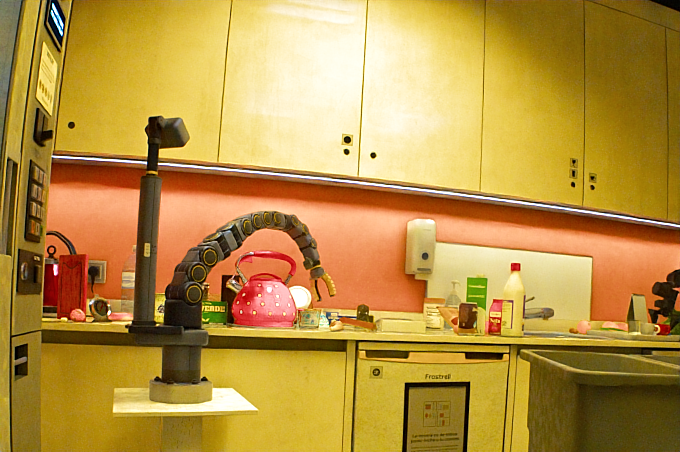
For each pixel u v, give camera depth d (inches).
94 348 61.42
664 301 94.69
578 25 91.54
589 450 38.15
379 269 95.99
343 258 94.04
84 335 62.84
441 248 98.56
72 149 69.23
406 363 72.26
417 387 72.78
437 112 84.25
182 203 85.94
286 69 77.18
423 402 73.11
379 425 71.51
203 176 86.71
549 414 45.14
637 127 95.92
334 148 79.76
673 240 115.48
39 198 32.78
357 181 87.71
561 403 42.06
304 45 77.77
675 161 98.91
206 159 74.54
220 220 87.82
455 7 84.51
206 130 74.35
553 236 106.11
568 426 40.22
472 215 100.80
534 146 89.54
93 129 69.90
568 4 90.82
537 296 104.80
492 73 86.82
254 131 76.29
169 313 54.72
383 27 81.15
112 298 83.39
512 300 77.36
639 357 52.46
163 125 53.08
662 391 37.33
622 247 111.26
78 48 68.64
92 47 69.19
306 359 68.85
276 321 70.90
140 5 70.71
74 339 62.51
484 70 86.38
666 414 37.43
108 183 82.44
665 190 98.31
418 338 72.27
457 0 84.56
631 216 104.07
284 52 76.97
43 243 35.49
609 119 93.97
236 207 88.47
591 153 92.99
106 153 70.62
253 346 68.84
